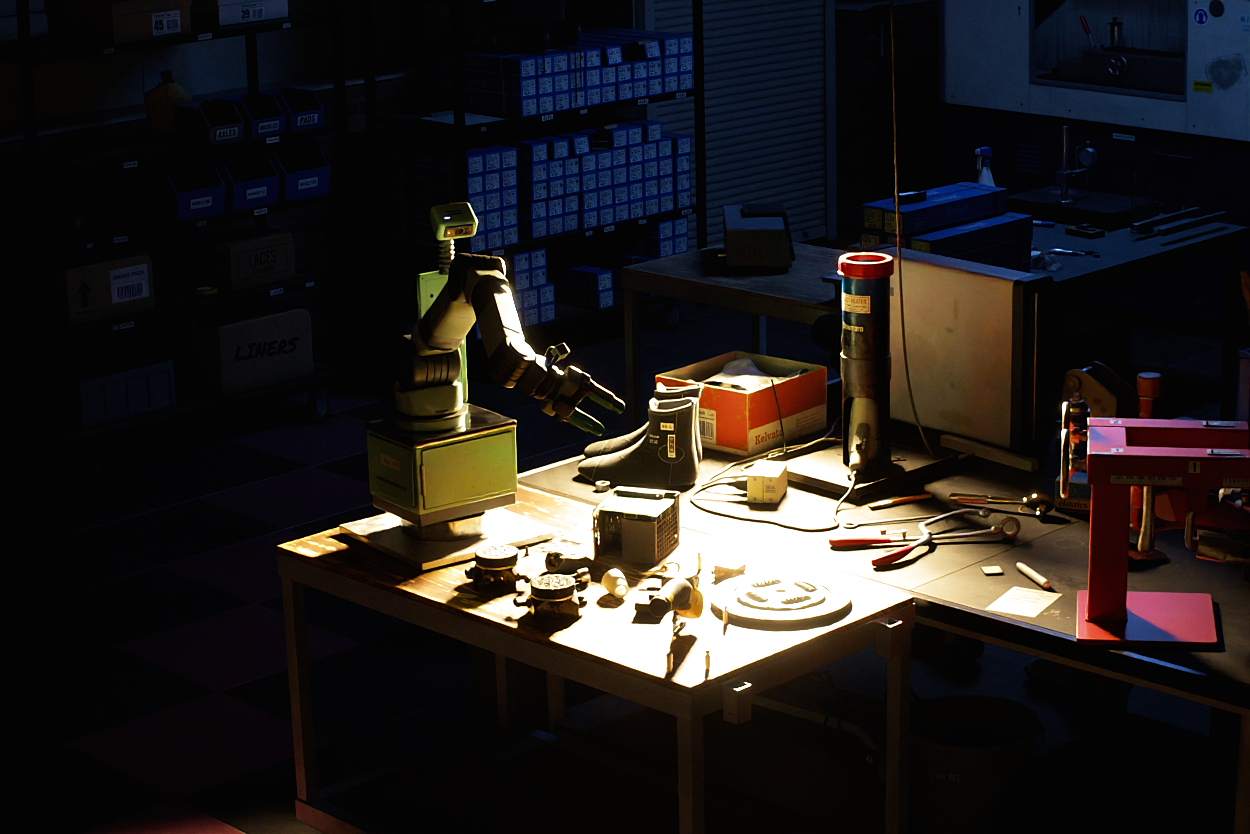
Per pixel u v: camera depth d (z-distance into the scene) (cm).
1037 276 586.6
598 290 1011.4
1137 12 1061.1
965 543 531.9
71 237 841.4
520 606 492.8
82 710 656.9
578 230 999.5
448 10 1034.6
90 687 673.0
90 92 918.8
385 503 536.0
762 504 561.8
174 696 666.1
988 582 507.5
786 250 786.4
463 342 545.5
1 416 877.8
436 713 652.0
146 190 872.3
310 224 986.6
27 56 801.1
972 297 594.8
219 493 844.4
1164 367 876.1
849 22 1203.3
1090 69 1043.6
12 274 891.9
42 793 604.4
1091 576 478.2
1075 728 585.1
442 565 521.7
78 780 612.1
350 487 847.8
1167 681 460.0
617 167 1006.9
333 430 917.0
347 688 670.2
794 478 574.0
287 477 860.7
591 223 1002.1
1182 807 505.0
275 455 887.7
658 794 553.5
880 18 1201.5
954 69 1076.9
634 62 1002.5
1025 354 586.6
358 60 1007.4
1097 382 592.2
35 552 786.5
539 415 930.2
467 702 659.1
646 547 520.2
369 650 697.7
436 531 531.8
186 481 858.7
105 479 863.0
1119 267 788.8
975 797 516.1
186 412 876.5
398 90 1006.1
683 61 1022.4
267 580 756.8
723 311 1085.8
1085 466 465.4
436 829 537.9
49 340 827.8
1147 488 464.0
